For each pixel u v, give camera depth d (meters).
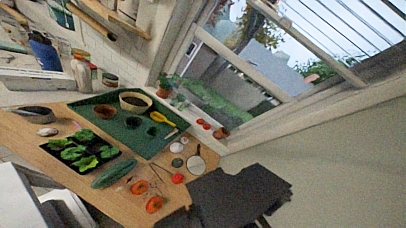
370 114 0.358
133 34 0.551
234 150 0.736
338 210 0.232
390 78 0.328
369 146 0.288
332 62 0.356
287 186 0.110
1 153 0.746
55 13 0.653
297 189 0.316
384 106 0.349
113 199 0.349
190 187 0.116
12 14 0.683
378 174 0.237
